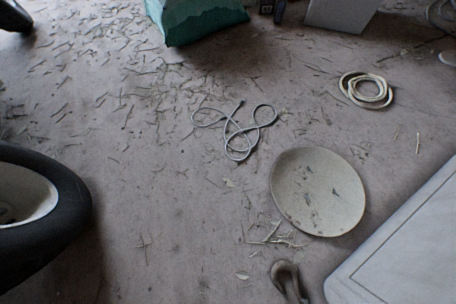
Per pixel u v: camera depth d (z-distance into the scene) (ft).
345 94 1.965
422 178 1.499
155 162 1.864
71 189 1.516
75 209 1.409
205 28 2.602
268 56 2.427
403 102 1.857
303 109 1.960
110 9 3.629
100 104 2.358
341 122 1.832
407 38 2.283
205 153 1.845
